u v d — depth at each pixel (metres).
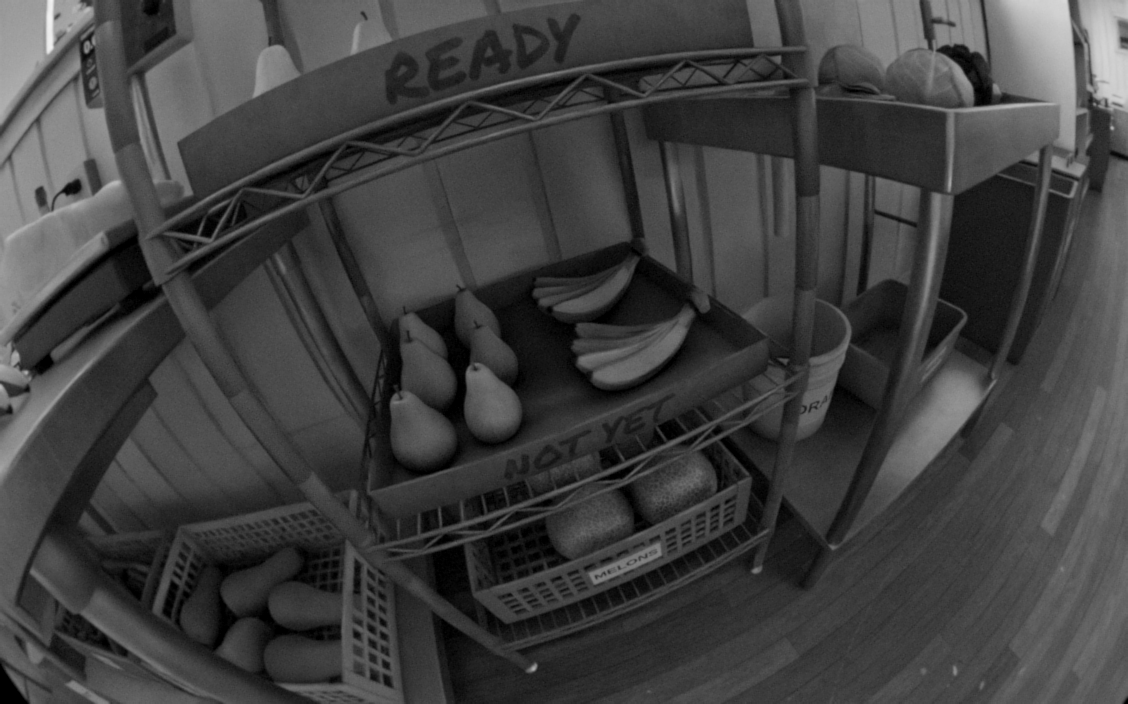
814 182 0.327
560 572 0.500
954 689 0.257
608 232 0.818
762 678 0.480
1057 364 0.736
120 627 0.068
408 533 0.694
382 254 0.691
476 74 0.238
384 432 0.447
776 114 0.393
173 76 0.420
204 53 0.440
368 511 0.399
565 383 0.509
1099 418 0.478
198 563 0.517
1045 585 0.291
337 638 0.465
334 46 0.525
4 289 0.292
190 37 0.353
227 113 0.188
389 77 0.220
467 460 0.420
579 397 0.480
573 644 0.641
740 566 0.720
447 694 0.400
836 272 1.113
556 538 0.578
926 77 0.331
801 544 0.715
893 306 0.927
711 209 0.876
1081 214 1.383
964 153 0.214
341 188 0.212
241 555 0.598
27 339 0.155
